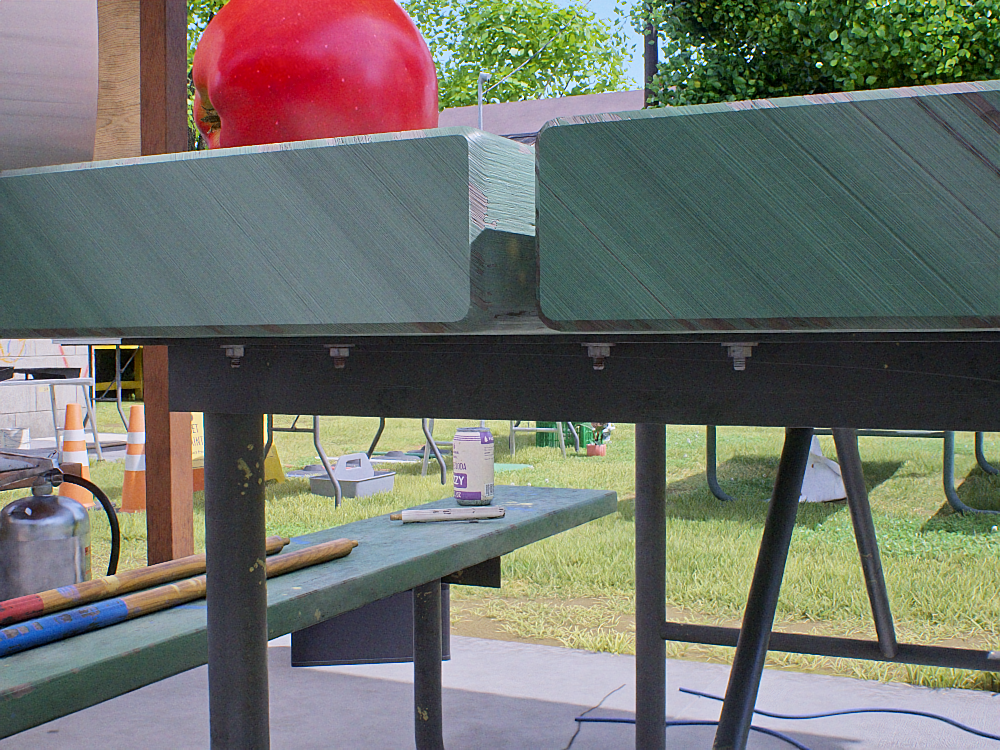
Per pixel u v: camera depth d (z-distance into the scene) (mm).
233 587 824
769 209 200
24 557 2336
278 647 2868
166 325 255
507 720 2310
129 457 5038
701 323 206
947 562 3730
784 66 15977
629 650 2836
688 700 2425
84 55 417
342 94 367
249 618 828
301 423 10337
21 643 1055
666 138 207
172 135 3182
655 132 208
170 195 253
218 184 248
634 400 687
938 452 7213
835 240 195
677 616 3191
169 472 3190
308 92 364
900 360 624
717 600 3311
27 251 272
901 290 191
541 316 219
